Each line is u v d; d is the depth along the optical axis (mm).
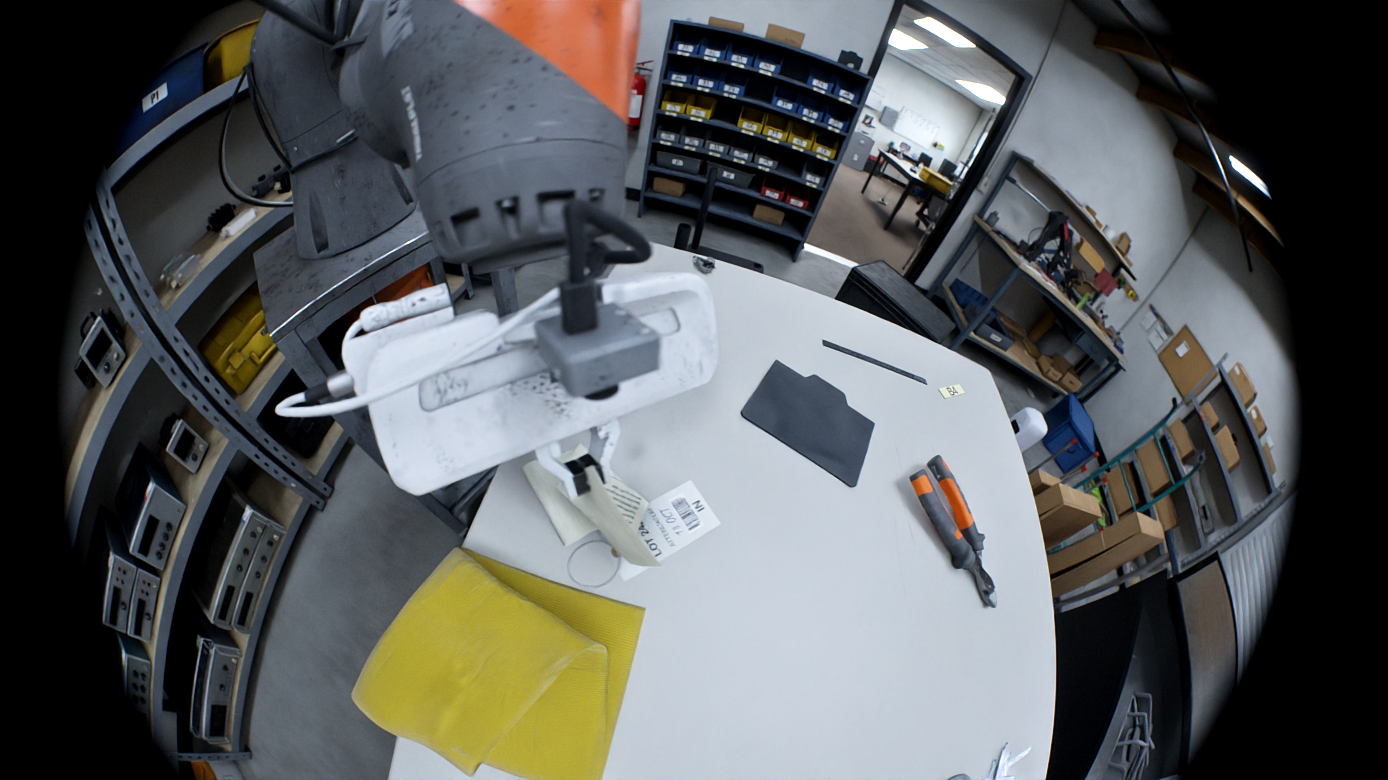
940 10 909
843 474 332
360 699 121
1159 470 1144
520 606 194
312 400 111
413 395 131
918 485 315
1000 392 2128
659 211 2510
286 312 282
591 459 219
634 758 169
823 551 284
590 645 186
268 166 523
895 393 424
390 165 372
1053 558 906
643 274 204
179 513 288
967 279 2338
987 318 2136
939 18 961
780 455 335
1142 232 1141
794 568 272
